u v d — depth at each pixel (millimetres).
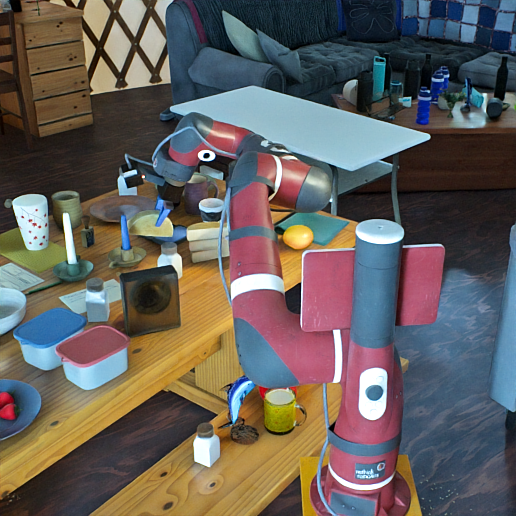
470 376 2925
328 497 1543
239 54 5314
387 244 1263
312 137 2977
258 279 1477
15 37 4621
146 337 1748
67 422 1494
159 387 2321
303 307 1367
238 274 1494
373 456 1457
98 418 2136
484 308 3370
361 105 4457
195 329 1783
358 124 3136
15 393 1534
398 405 1469
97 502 2310
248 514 1693
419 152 4346
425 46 6075
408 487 1598
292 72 4927
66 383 1590
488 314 3327
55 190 4381
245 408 2009
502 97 4751
